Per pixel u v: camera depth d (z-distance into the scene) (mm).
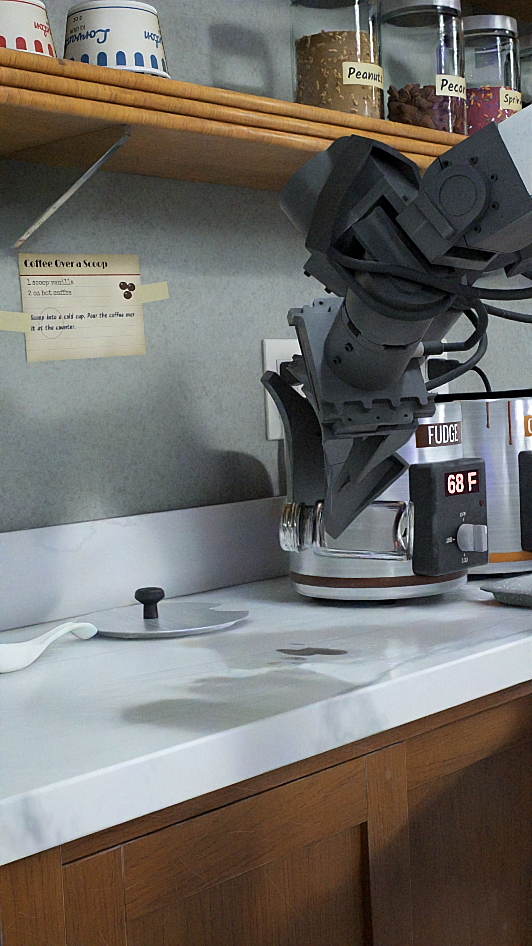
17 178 1211
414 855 1103
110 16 1145
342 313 864
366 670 991
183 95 1081
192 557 1409
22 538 1248
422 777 1097
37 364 1284
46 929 761
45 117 1073
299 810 954
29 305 1275
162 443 1404
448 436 1283
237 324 1485
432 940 1122
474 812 1167
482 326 879
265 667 1019
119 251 1358
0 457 1253
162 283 1400
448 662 1008
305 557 1299
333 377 897
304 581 1301
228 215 1473
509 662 1066
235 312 1482
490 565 1400
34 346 1280
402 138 1293
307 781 960
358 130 1243
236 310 1484
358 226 822
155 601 1213
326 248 823
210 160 1305
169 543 1384
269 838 931
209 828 888
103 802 759
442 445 1276
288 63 1544
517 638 1088
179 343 1421
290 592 1391
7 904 741
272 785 930
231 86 1475
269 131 1154
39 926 758
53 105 983
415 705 975
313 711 892
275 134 1158
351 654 1053
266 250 1519
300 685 951
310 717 890
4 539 1233
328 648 1082
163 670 1025
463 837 1155
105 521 1321
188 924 885
